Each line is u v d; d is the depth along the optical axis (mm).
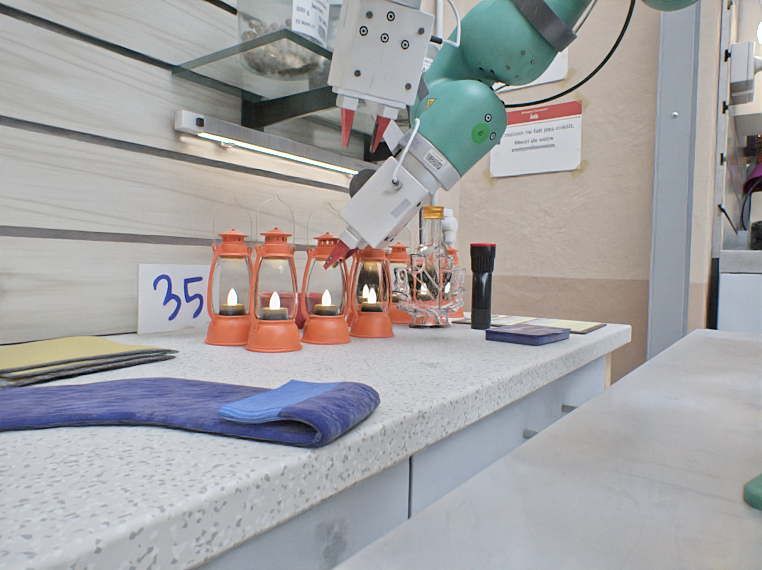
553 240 1181
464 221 1309
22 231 534
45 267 543
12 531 168
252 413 260
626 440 227
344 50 489
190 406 294
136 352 437
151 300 577
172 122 653
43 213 539
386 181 547
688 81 936
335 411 264
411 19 483
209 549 200
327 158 844
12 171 516
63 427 273
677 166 948
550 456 205
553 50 522
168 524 186
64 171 554
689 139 937
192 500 195
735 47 1078
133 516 180
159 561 184
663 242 962
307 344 571
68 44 553
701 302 1016
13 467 219
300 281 845
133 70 610
